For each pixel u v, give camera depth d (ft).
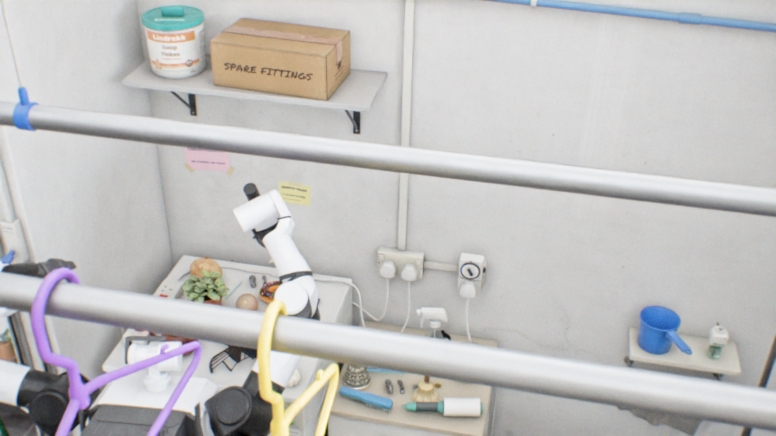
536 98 7.895
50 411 6.297
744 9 7.095
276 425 2.032
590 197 8.306
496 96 7.969
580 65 7.642
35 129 2.795
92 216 7.945
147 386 6.475
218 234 9.538
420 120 8.267
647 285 8.687
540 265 8.838
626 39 7.434
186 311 1.897
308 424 8.139
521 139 8.143
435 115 8.205
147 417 6.176
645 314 8.731
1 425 10.945
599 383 1.735
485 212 8.648
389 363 1.816
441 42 7.809
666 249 8.425
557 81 7.766
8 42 6.402
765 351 8.797
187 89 7.724
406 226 8.901
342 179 8.809
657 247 8.435
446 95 8.072
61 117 2.735
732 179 7.896
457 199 8.639
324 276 9.328
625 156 8.005
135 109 8.506
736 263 8.340
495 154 8.284
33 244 7.062
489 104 8.026
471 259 8.663
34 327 1.918
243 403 6.190
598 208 8.350
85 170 7.719
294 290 6.518
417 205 8.779
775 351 8.049
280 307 1.893
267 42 7.517
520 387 1.775
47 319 7.479
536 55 7.681
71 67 7.281
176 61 7.763
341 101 7.500
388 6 7.739
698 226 8.220
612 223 8.403
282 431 2.039
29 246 7.067
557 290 8.955
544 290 8.990
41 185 7.065
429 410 8.384
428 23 7.742
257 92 7.638
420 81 8.054
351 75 7.990
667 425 9.585
